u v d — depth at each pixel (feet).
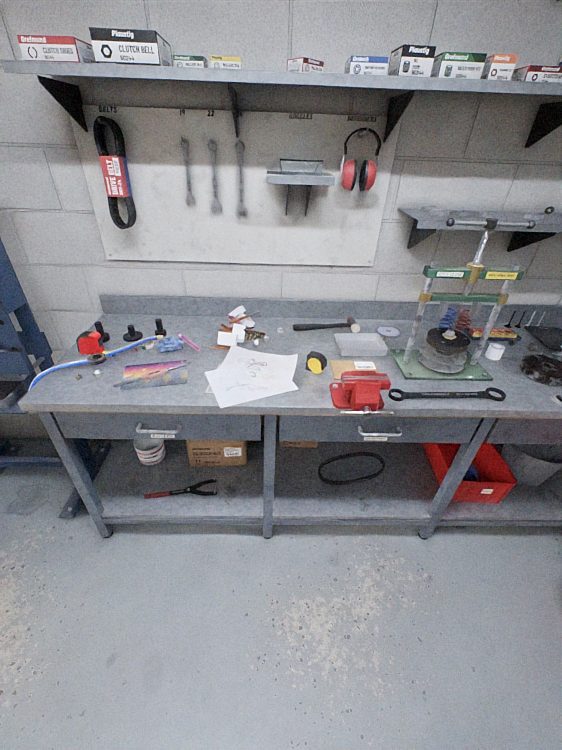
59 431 3.955
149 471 5.680
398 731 3.668
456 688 3.972
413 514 5.169
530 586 4.916
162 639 4.273
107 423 3.866
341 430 3.973
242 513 5.098
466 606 4.679
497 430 4.002
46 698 3.799
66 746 3.508
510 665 4.162
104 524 5.102
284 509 5.174
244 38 3.556
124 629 4.347
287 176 3.810
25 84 3.749
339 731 3.655
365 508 5.229
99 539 5.296
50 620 4.403
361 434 3.852
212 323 5.127
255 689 3.912
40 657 4.092
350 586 4.845
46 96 3.811
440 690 3.953
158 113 3.879
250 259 4.857
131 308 5.258
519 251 4.874
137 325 5.003
